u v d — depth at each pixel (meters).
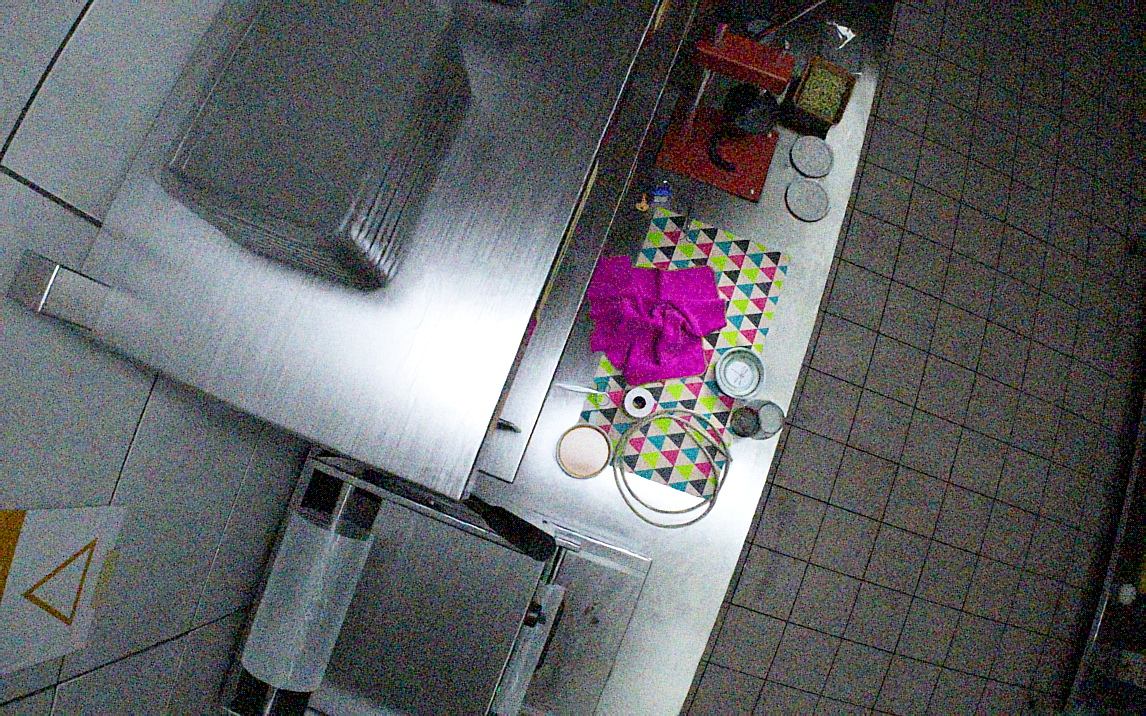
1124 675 1.721
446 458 0.352
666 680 1.146
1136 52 2.462
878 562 2.051
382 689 0.795
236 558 0.809
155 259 0.370
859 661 1.990
